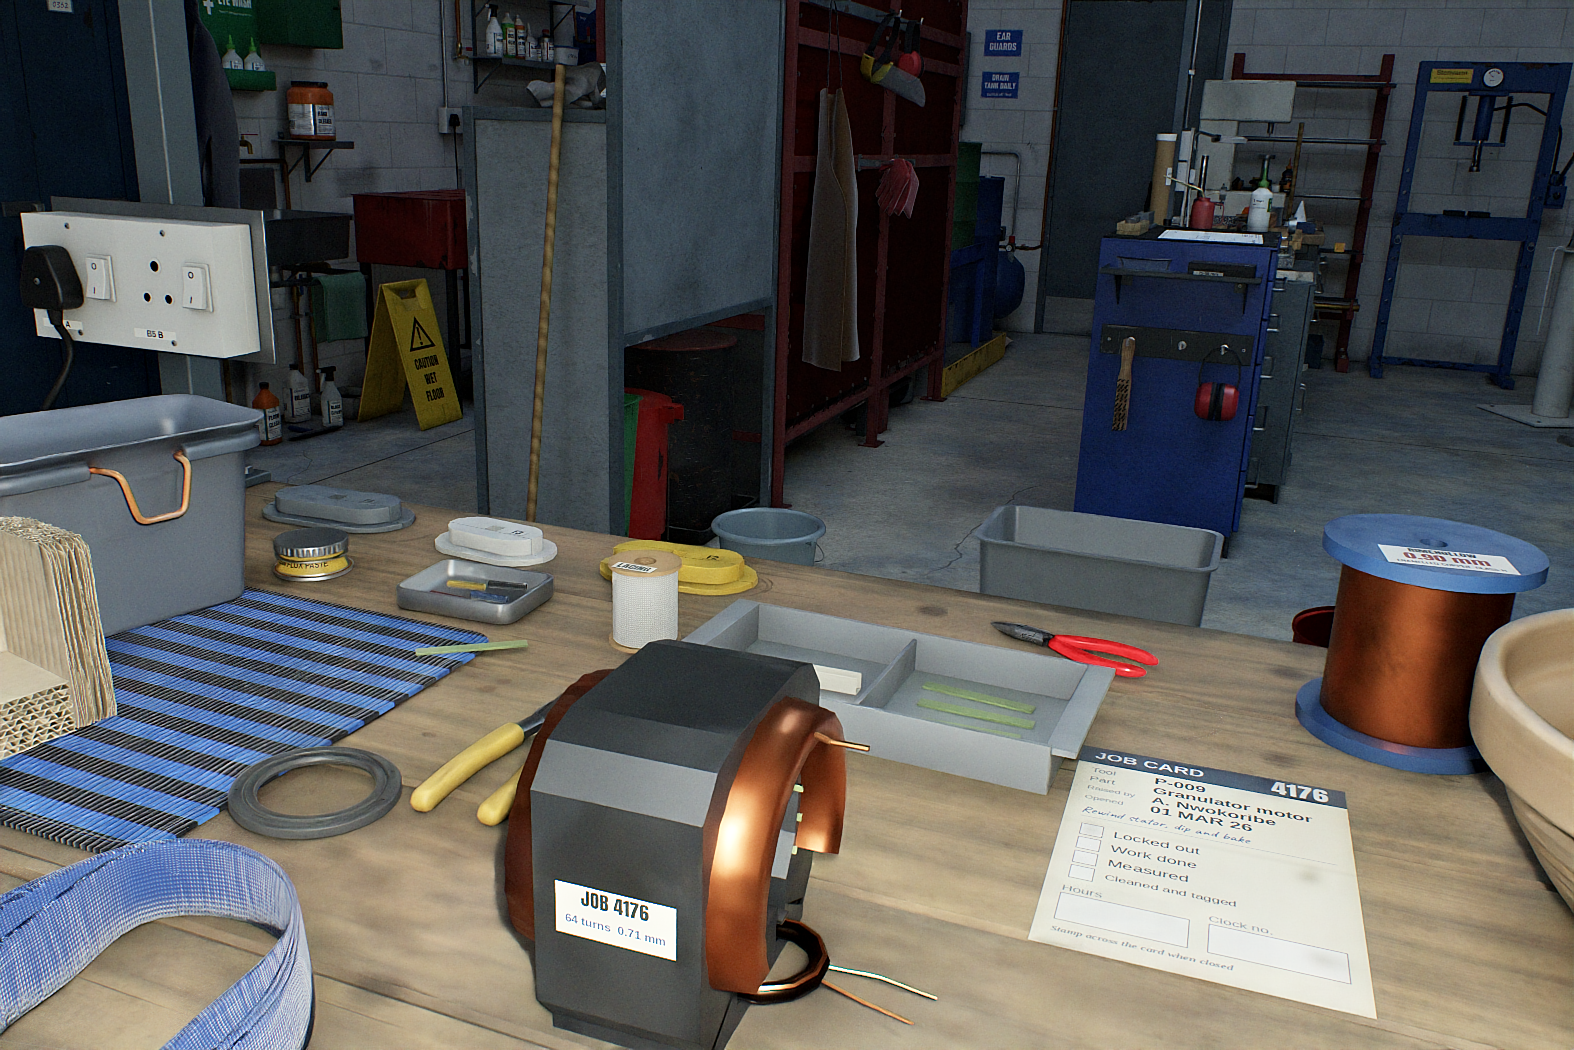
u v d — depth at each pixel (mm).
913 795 709
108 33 3821
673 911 466
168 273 1138
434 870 623
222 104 4244
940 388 6122
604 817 465
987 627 958
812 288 4188
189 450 868
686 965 471
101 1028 508
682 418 3610
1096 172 7983
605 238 3060
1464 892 634
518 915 502
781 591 1018
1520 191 7177
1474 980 567
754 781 477
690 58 3277
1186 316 3774
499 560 1053
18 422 890
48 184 3706
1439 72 6838
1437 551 759
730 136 3569
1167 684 867
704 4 3309
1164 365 3834
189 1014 517
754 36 3628
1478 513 4511
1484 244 7309
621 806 462
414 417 5409
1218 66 7570
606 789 466
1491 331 7411
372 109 5620
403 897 600
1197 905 615
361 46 5501
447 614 939
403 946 564
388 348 5268
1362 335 7668
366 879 613
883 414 5397
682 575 1016
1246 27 7466
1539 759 520
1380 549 760
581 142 3017
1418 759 753
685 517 3922
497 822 659
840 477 4694
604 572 1033
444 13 5989
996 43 7999
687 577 1016
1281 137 7172
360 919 582
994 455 5101
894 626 953
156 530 878
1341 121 7412
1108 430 3947
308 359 5460
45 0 3620
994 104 8101
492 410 3310
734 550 3112
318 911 587
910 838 666
